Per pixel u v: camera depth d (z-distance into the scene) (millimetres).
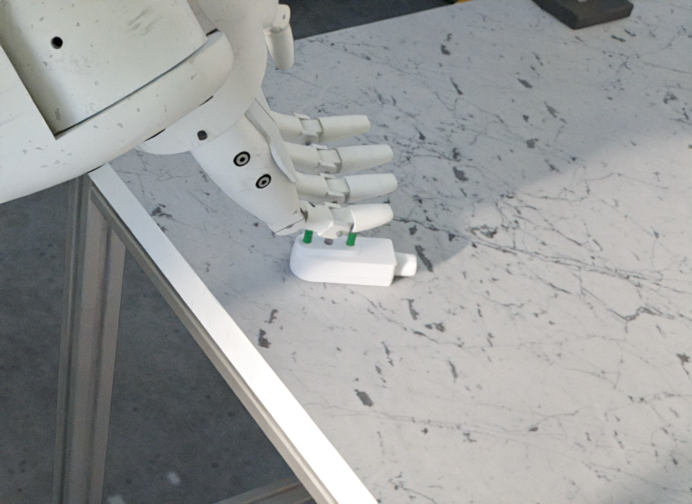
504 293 750
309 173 662
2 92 387
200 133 525
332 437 660
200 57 396
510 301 745
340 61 942
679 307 746
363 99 904
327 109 892
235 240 779
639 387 695
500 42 971
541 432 667
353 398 681
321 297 742
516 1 1020
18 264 1939
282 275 756
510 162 851
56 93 397
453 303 742
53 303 1875
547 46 968
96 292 980
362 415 672
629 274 767
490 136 874
